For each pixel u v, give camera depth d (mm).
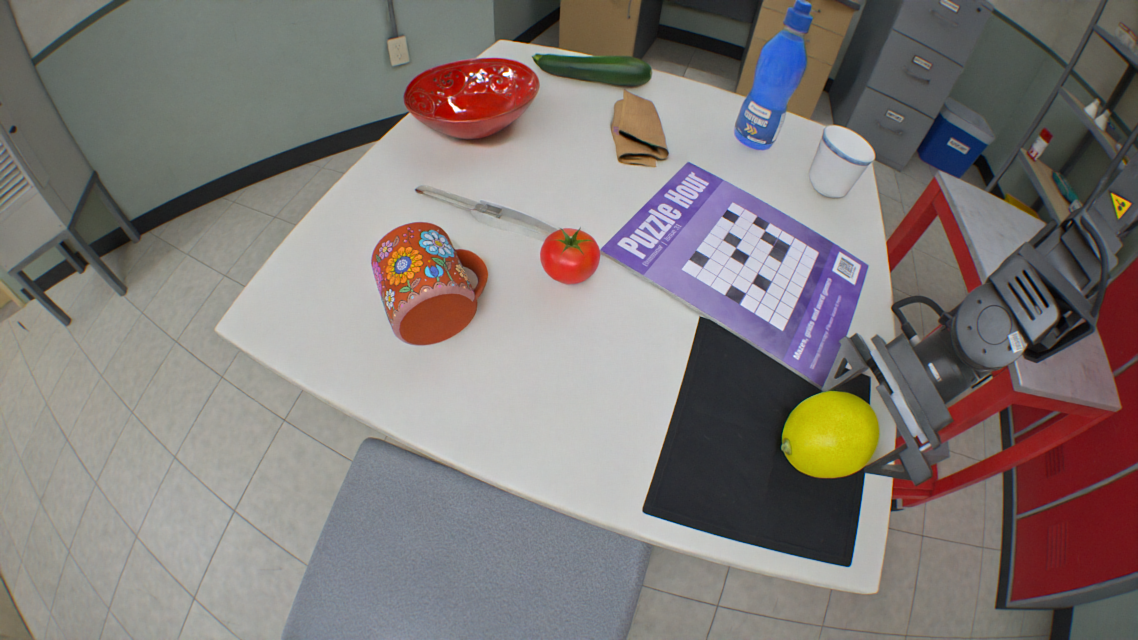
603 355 414
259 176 1572
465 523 552
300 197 1539
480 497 574
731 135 629
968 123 1685
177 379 1083
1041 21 1218
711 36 2343
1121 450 548
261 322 407
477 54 1619
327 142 1625
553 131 600
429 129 594
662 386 400
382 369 391
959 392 272
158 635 645
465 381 391
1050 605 660
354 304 427
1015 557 808
